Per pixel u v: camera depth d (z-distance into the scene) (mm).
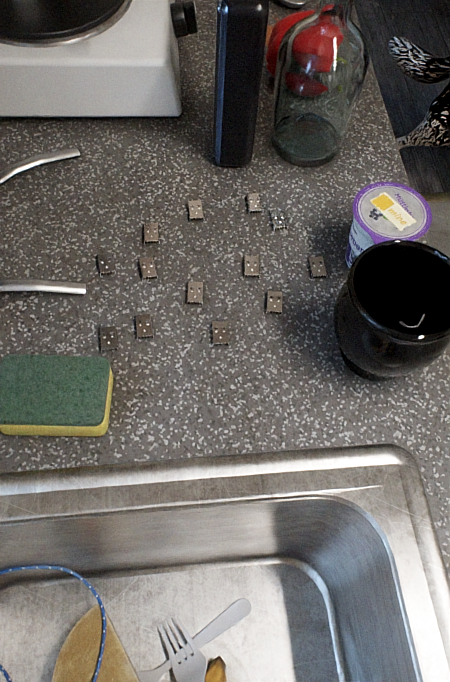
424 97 2097
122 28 615
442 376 523
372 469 476
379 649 470
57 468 466
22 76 597
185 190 614
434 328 498
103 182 613
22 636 552
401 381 518
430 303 500
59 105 627
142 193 609
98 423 457
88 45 599
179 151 641
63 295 544
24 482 455
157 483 461
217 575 585
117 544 511
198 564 586
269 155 645
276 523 508
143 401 497
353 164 644
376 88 706
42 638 552
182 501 455
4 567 530
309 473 471
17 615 560
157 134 651
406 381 519
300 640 561
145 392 501
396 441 491
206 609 570
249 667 548
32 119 652
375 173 639
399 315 523
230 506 460
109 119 659
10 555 504
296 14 653
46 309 536
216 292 554
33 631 554
